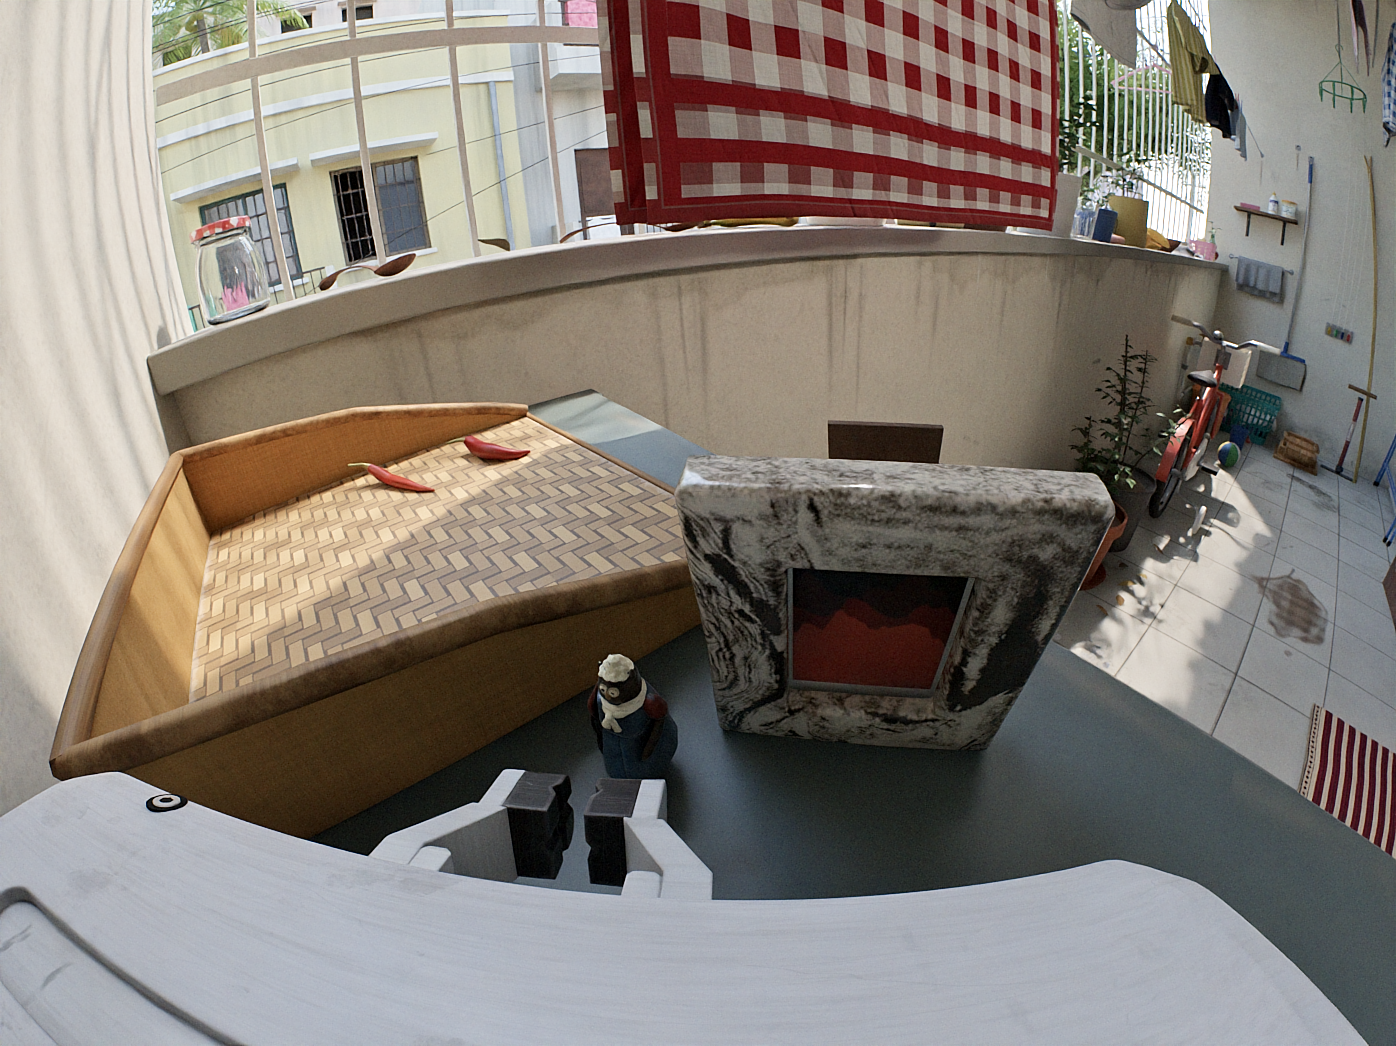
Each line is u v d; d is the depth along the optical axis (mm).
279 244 513
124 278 296
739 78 380
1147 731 171
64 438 198
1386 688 918
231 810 129
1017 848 144
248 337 387
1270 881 107
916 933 56
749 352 775
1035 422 1419
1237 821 130
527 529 323
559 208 695
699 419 773
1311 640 1163
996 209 631
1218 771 148
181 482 307
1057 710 188
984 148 576
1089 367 1535
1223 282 2523
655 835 91
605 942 56
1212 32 1779
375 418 415
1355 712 901
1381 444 1898
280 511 371
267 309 474
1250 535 1679
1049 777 164
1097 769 162
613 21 344
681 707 208
